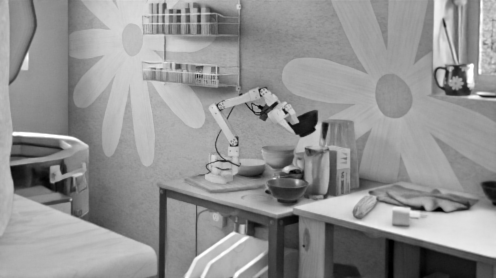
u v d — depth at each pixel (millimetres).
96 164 3505
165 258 2258
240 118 2745
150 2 3149
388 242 2215
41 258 950
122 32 3313
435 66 2139
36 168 2168
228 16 2687
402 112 2211
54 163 2212
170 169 3073
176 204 3049
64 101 3676
